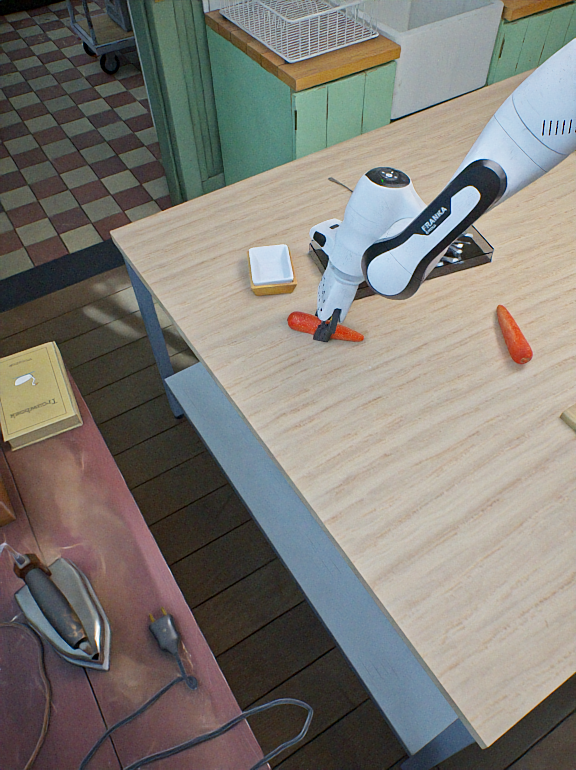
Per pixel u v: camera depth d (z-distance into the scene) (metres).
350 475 1.008
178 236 1.412
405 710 1.263
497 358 1.157
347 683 1.508
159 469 1.903
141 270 1.341
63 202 2.801
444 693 0.816
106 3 3.556
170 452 1.941
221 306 1.264
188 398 1.786
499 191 0.766
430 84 1.990
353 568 0.926
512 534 0.936
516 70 2.153
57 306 2.373
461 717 0.800
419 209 0.924
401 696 1.280
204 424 1.727
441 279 1.298
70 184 2.890
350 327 1.217
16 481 1.024
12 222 2.716
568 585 0.885
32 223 2.708
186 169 2.354
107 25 3.556
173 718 0.797
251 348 1.189
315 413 1.088
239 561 1.710
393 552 0.923
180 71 2.076
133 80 3.533
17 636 0.867
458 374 1.135
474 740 0.828
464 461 1.019
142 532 0.961
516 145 0.747
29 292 2.427
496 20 1.955
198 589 1.664
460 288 1.279
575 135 0.722
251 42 1.836
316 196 1.496
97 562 0.932
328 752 1.417
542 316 1.222
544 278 1.292
